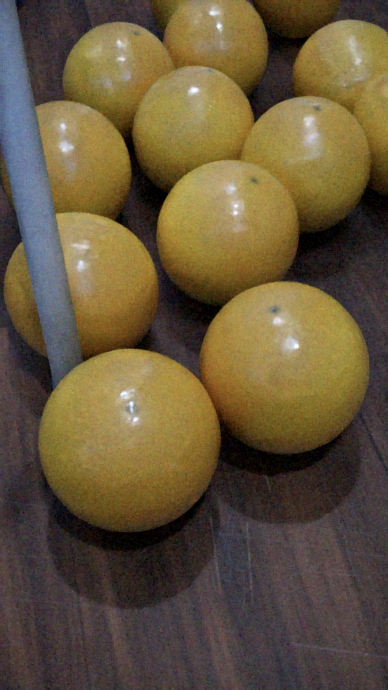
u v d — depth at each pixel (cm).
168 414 29.0
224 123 44.5
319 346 31.0
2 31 25.7
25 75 27.0
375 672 29.8
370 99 45.5
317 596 31.9
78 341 33.9
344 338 31.6
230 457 36.6
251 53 52.3
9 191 43.4
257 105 57.7
